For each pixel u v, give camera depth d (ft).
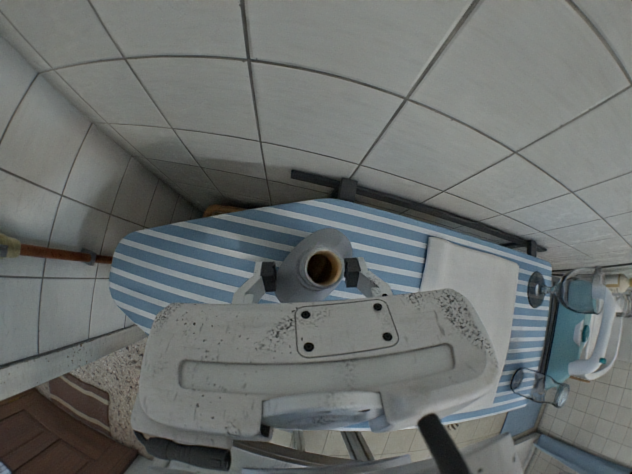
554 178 0.672
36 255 0.683
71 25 0.328
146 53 0.522
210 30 0.459
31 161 0.619
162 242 0.989
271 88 0.686
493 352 0.300
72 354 0.986
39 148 0.647
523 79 0.377
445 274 1.114
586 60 0.221
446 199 1.214
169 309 0.409
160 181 1.960
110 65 0.549
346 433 1.692
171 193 2.229
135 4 0.335
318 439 3.441
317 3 0.369
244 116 0.866
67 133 0.801
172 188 2.192
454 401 0.242
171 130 1.033
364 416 0.304
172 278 0.971
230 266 1.014
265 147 1.101
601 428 1.947
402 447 3.554
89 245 1.183
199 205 2.781
